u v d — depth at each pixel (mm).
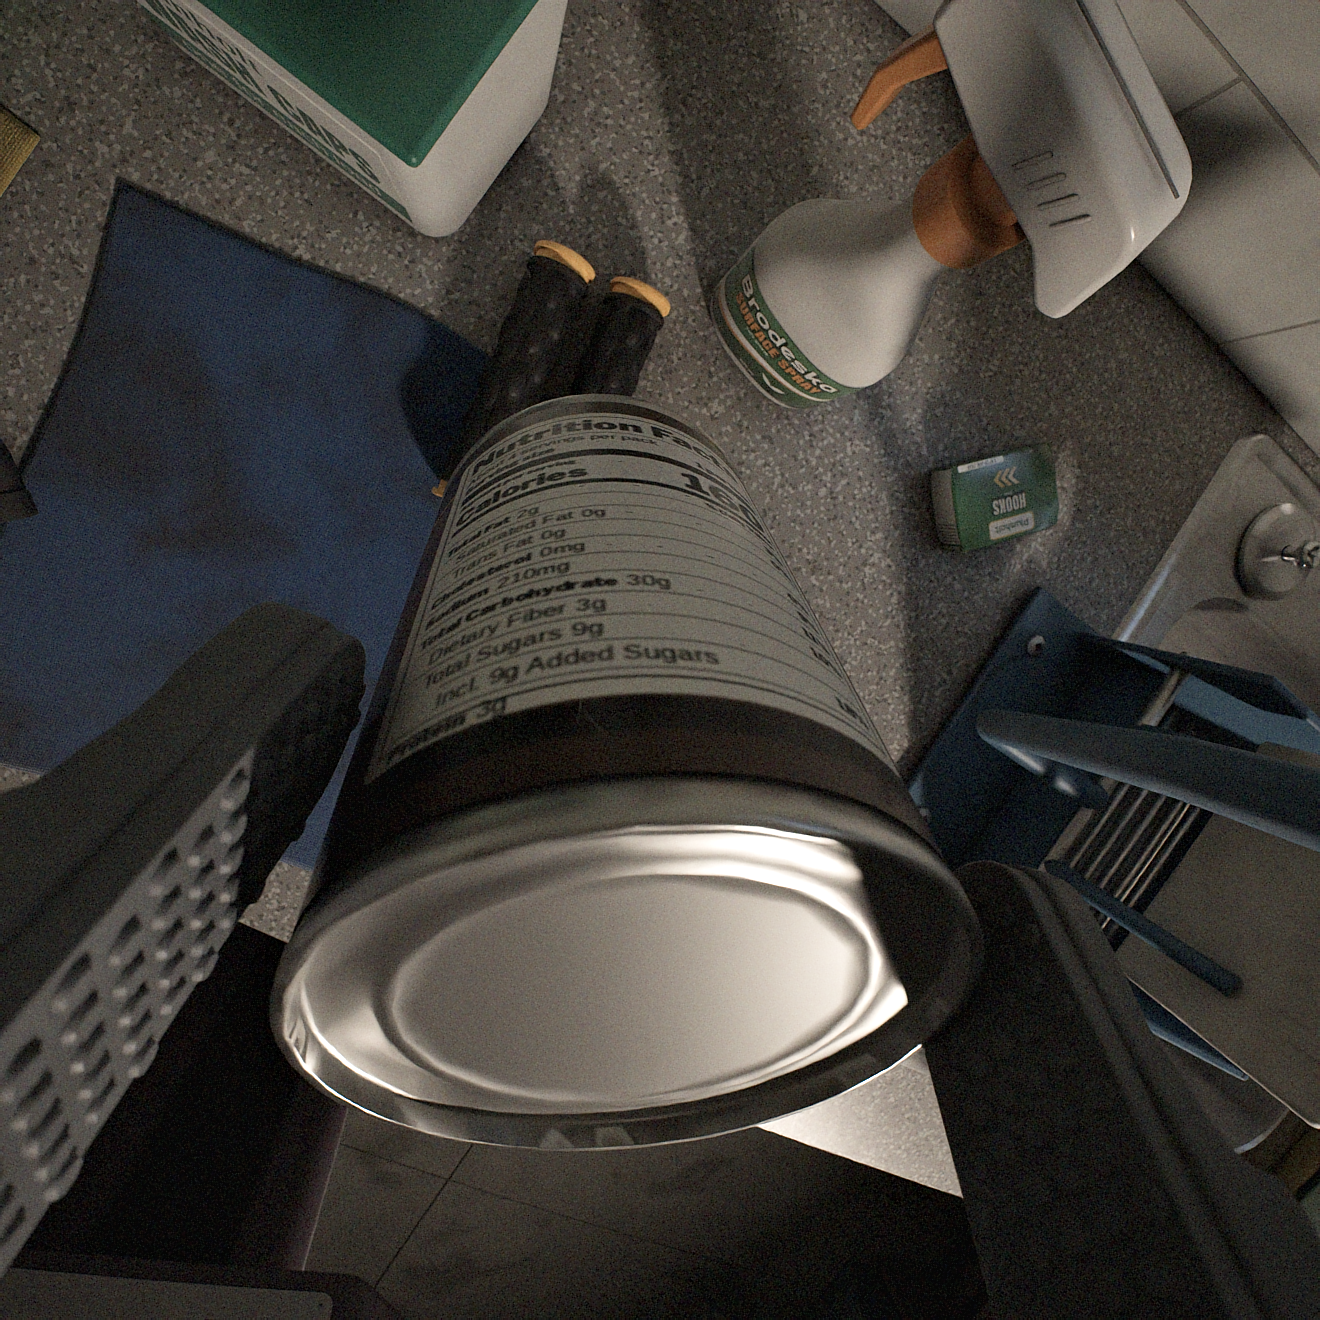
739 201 336
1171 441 405
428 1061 76
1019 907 73
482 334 329
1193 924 306
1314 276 318
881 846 52
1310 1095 230
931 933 68
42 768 333
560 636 67
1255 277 339
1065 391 386
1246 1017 264
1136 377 392
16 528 309
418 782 57
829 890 60
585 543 83
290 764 60
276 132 296
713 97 323
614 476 100
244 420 318
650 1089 87
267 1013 847
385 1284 1538
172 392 310
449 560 94
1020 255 365
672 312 342
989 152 159
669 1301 1702
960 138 347
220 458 319
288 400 319
